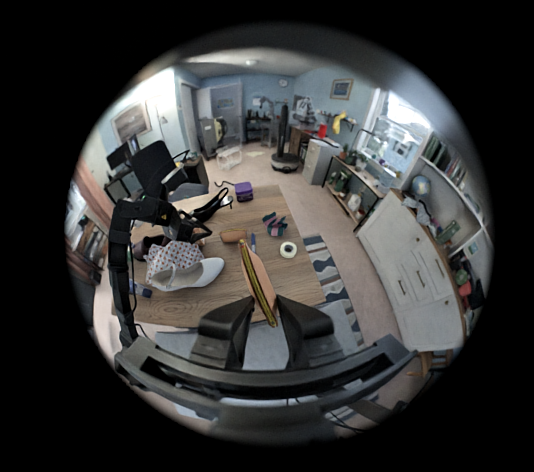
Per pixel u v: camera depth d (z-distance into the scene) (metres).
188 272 0.341
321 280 1.123
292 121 1.505
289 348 0.073
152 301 0.264
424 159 0.498
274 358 0.349
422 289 0.586
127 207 0.107
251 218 0.519
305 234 1.434
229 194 0.604
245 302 0.094
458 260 0.298
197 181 1.371
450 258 0.402
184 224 0.184
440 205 0.566
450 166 0.297
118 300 0.080
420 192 0.664
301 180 2.135
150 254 0.291
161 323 0.232
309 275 0.396
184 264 0.338
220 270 0.364
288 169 2.149
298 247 0.456
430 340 0.336
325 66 0.999
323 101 1.643
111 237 0.083
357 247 1.386
